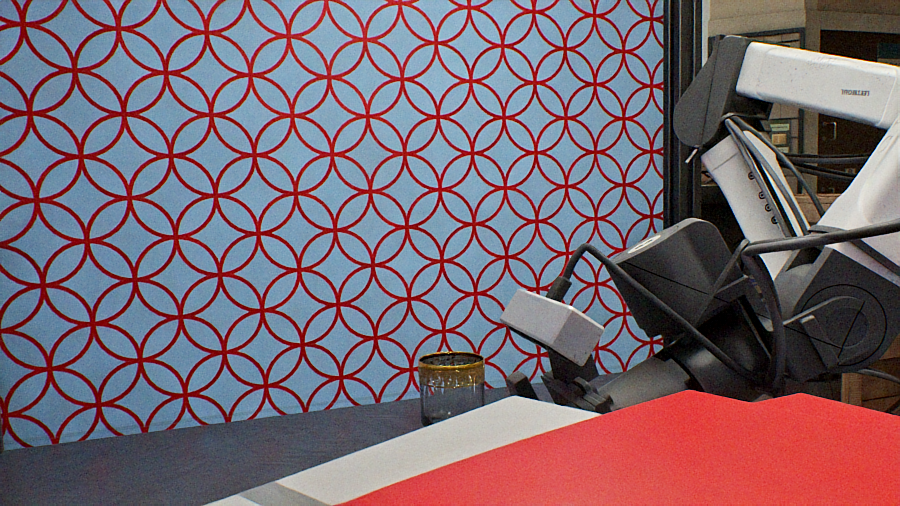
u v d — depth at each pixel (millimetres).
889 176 444
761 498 188
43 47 847
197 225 920
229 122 923
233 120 924
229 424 941
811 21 4132
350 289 993
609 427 247
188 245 918
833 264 444
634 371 479
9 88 839
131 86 882
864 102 717
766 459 215
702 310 457
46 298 868
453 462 219
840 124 4259
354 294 995
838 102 738
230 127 924
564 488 198
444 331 1044
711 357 467
